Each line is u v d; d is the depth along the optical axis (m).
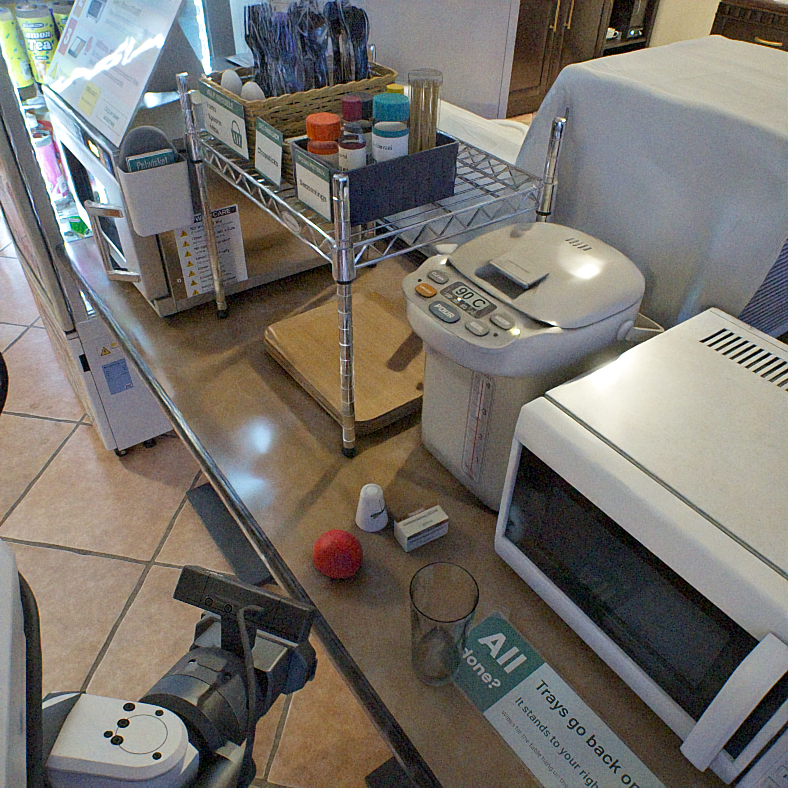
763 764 0.614
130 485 1.932
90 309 1.709
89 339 1.723
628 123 1.059
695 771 0.700
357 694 0.767
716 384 0.752
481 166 1.424
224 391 1.145
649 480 0.642
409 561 0.891
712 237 1.011
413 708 0.744
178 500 1.894
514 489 0.794
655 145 1.034
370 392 1.106
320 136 0.834
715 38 1.294
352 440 1.015
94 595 1.660
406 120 0.906
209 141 1.143
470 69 1.973
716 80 1.099
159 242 1.195
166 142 1.081
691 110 0.975
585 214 1.201
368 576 0.872
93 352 1.752
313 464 1.021
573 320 0.760
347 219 0.783
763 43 3.508
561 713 0.743
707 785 0.691
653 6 4.520
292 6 1.024
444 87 1.953
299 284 1.411
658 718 0.741
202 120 1.175
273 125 0.970
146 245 1.180
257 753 1.388
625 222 1.129
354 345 1.203
